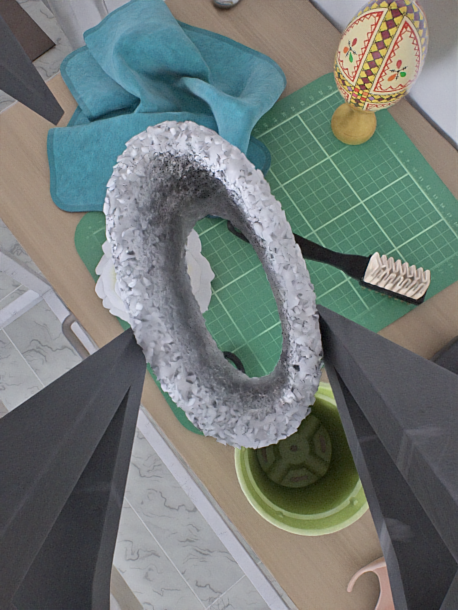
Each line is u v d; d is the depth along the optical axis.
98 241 0.440
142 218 0.127
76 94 0.465
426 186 0.447
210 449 0.407
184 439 0.409
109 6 1.010
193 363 0.129
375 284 0.411
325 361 0.128
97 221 0.444
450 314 0.427
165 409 0.414
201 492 1.017
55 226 0.446
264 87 0.433
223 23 0.485
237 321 0.425
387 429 0.087
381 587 0.374
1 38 0.113
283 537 0.394
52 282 0.436
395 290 0.407
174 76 0.464
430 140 0.459
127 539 1.192
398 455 0.083
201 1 0.490
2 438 0.088
